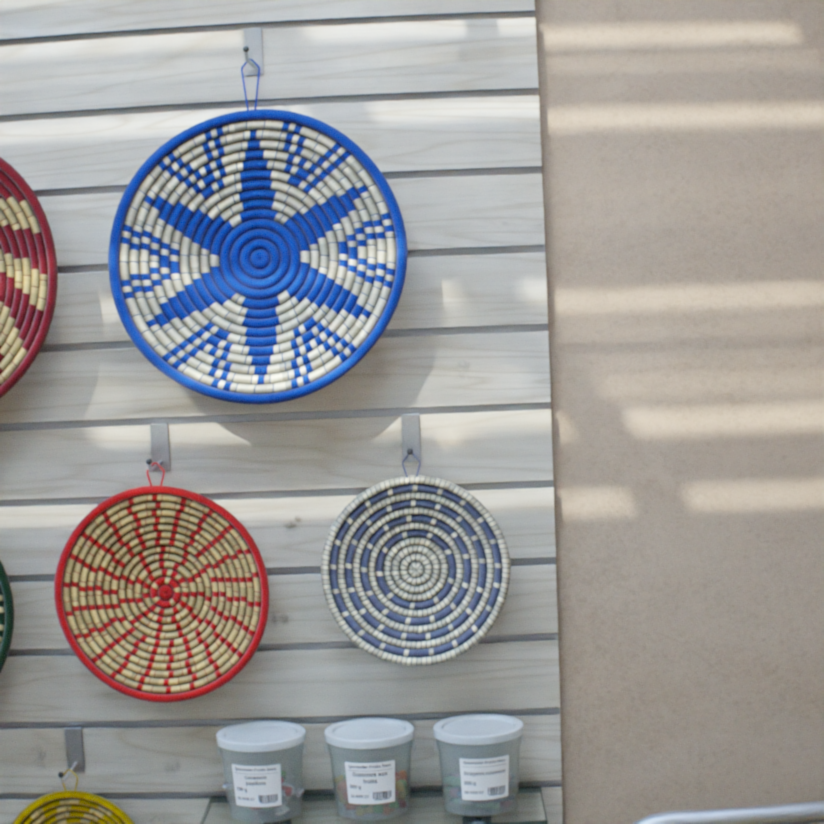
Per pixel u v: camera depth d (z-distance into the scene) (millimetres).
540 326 2362
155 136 2333
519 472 2367
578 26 2337
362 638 2316
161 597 2353
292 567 2391
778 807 1994
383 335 2364
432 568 2347
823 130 2346
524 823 2242
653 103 2345
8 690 2397
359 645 2310
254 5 2317
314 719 2408
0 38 2322
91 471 2370
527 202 2337
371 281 2285
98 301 2351
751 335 2370
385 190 2268
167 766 2404
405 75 2324
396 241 2275
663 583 2398
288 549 2377
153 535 2341
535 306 2348
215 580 2344
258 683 2393
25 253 2289
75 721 2400
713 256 2361
